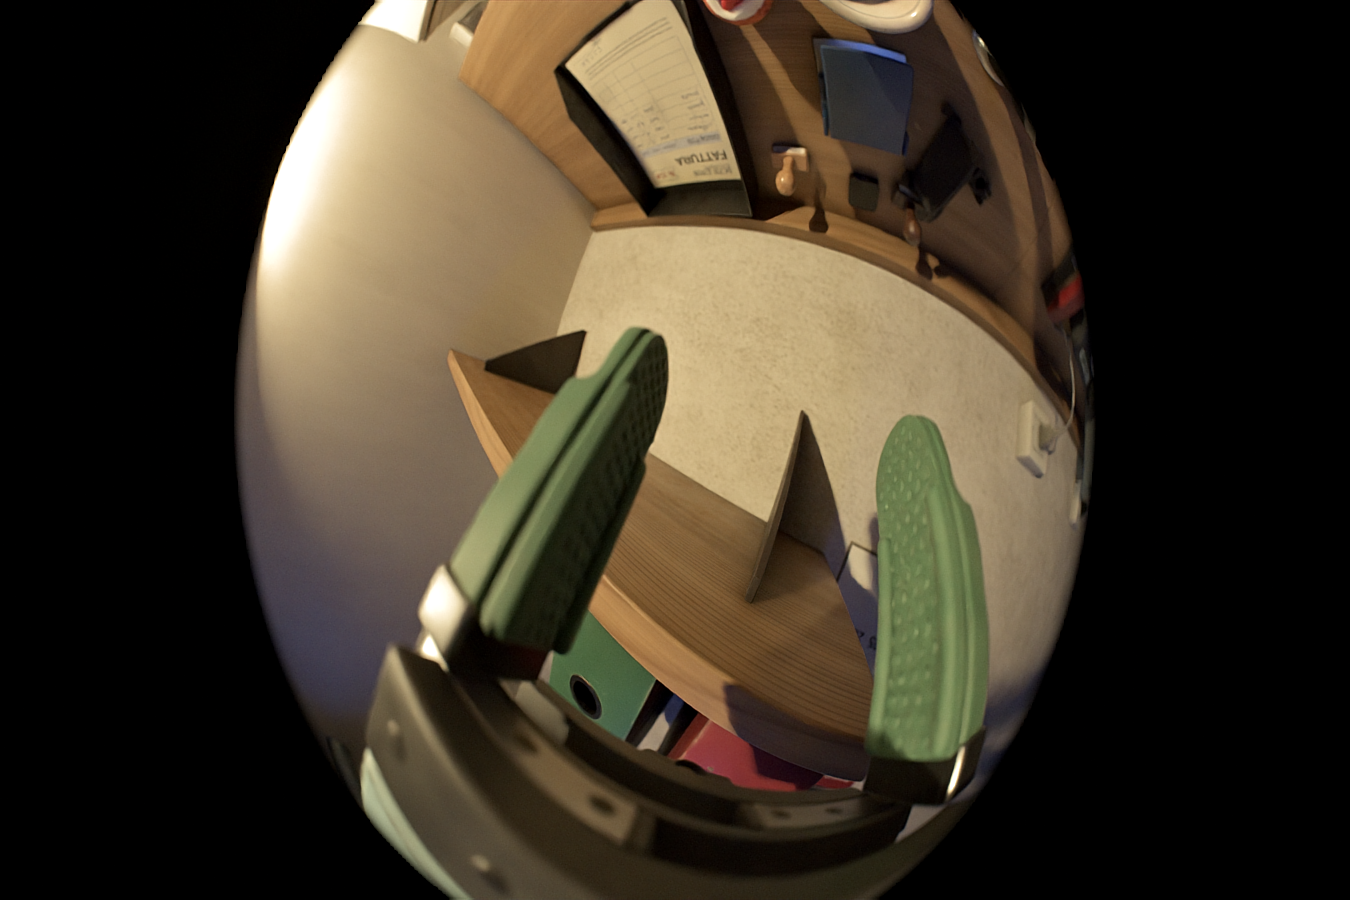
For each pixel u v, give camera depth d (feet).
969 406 0.566
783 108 0.640
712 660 0.268
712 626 0.337
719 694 0.242
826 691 0.221
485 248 1.338
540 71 0.677
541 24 0.404
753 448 1.197
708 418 1.337
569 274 2.077
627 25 0.456
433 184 0.805
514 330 1.774
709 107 0.786
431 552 1.360
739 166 0.898
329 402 0.472
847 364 0.995
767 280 1.252
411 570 1.162
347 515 0.617
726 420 1.286
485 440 0.652
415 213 0.775
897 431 0.171
